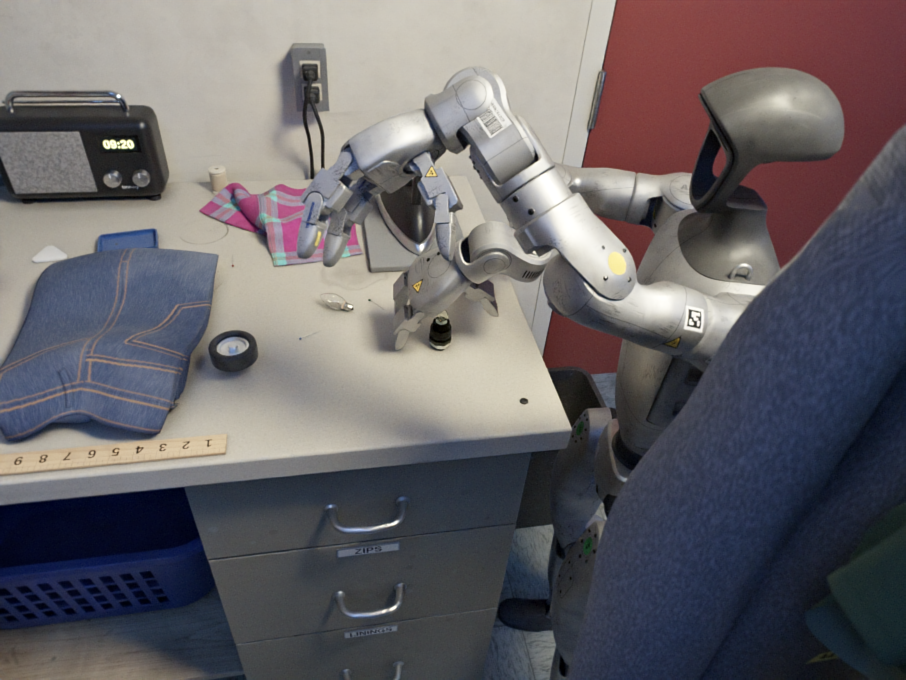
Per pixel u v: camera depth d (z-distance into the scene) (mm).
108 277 935
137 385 769
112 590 1349
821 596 374
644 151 1416
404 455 806
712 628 377
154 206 1179
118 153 1115
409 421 823
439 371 896
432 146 579
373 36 1165
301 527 923
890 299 253
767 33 1293
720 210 696
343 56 1178
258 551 942
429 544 1009
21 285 981
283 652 1150
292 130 1249
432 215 1136
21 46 1080
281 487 859
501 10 1175
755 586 365
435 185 580
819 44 1327
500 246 777
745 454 305
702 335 606
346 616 1030
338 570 1011
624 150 1405
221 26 1112
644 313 585
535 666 1487
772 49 1316
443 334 907
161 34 1104
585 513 1233
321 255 1088
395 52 1190
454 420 829
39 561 1387
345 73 1198
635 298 583
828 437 286
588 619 445
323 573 1009
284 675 1207
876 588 235
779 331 286
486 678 1460
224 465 760
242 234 1127
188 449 761
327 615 1094
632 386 839
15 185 1117
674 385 774
